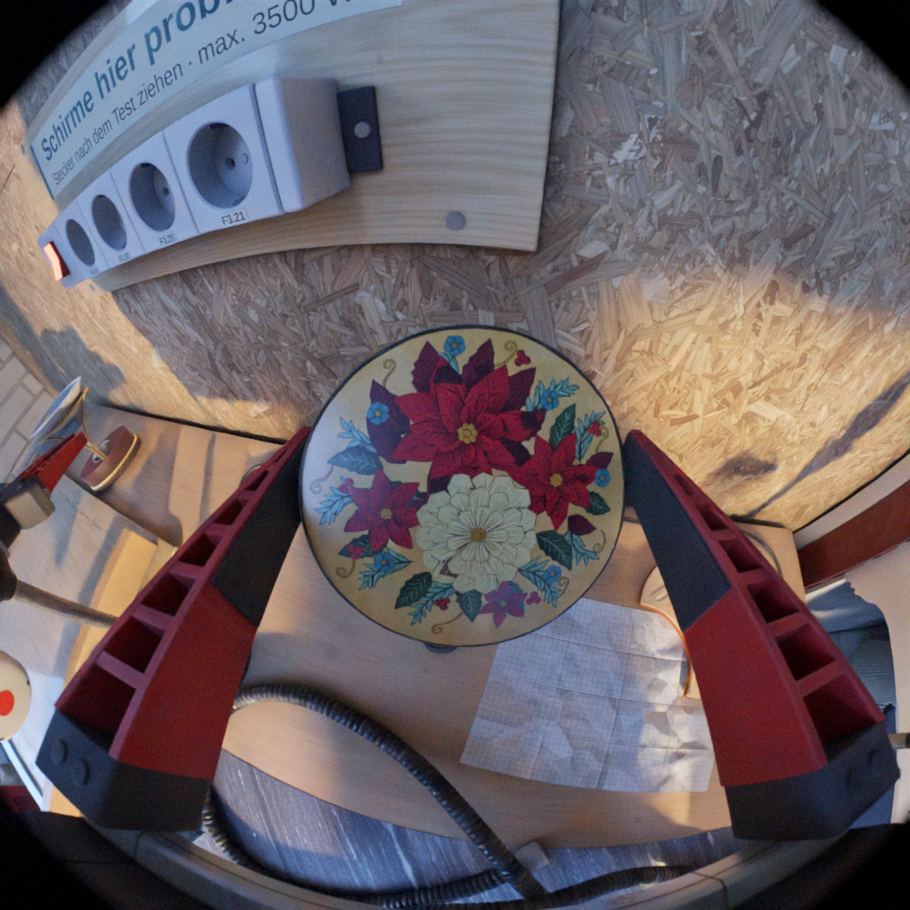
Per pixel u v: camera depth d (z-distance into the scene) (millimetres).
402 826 153
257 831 131
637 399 218
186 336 251
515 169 106
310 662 233
